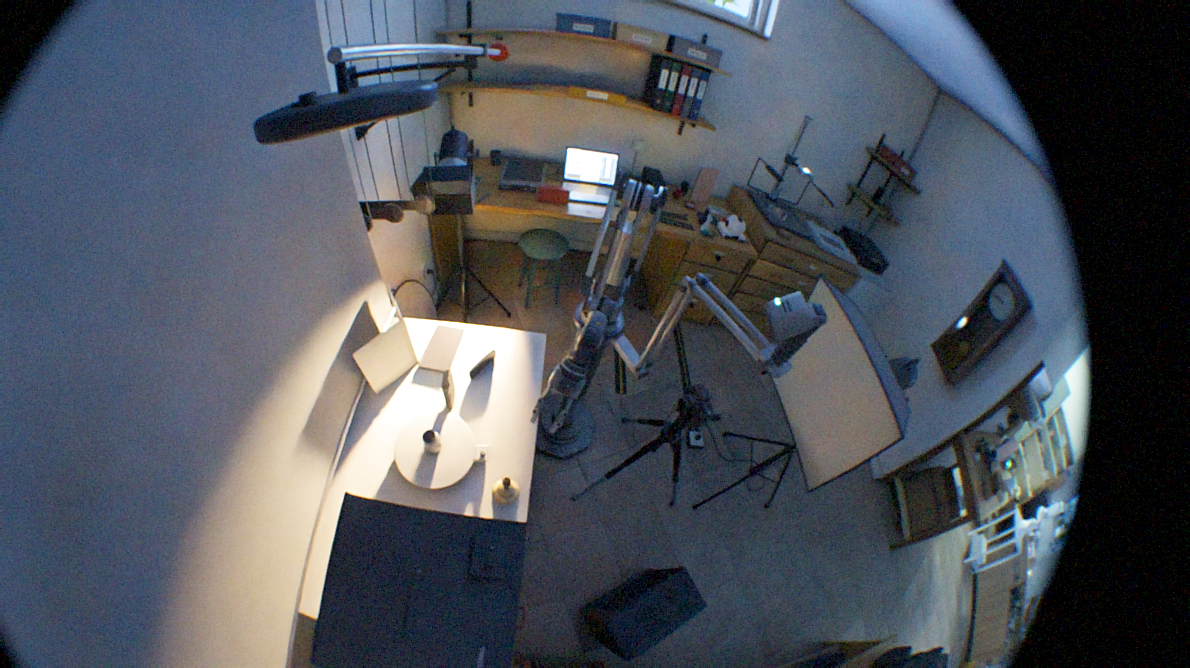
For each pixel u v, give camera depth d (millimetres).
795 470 1689
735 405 1942
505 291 2389
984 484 608
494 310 2288
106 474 236
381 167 1197
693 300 2099
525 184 1761
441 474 958
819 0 535
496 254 2613
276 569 644
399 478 984
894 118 871
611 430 1843
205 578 409
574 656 1218
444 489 973
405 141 1338
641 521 1572
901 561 1203
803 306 392
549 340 2164
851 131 1172
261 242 538
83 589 139
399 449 993
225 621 432
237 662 425
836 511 1513
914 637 789
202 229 383
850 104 1019
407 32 979
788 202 1751
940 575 987
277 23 318
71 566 132
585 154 1757
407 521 590
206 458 455
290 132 224
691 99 1309
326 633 458
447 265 2362
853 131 1162
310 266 722
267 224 541
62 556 122
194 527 407
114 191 194
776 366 502
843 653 825
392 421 1084
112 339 251
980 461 712
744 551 1451
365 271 1010
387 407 1110
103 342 235
